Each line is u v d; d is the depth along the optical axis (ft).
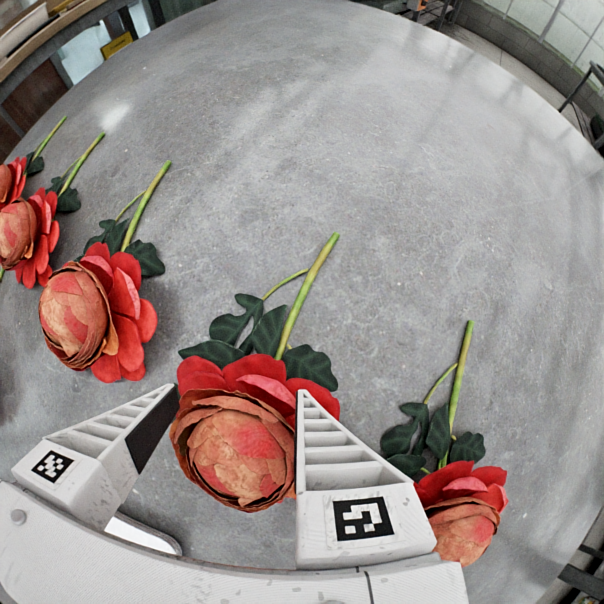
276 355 0.572
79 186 0.701
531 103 0.929
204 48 0.910
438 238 0.667
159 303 0.611
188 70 0.853
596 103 4.275
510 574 0.399
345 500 0.196
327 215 0.673
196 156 0.718
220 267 0.635
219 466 0.336
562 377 0.577
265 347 0.563
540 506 0.471
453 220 0.683
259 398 0.489
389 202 0.688
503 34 5.099
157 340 0.590
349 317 0.613
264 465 0.346
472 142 0.773
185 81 0.829
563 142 0.863
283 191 0.688
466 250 0.662
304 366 0.558
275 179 0.697
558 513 0.451
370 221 0.672
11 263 0.493
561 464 0.504
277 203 0.679
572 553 0.365
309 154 0.722
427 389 0.575
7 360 0.549
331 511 0.185
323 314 0.613
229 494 0.373
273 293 0.622
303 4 1.102
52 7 0.776
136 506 0.483
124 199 0.683
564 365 0.586
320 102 0.785
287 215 0.671
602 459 0.485
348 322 0.610
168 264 0.635
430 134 0.767
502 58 5.430
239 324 0.592
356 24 1.010
